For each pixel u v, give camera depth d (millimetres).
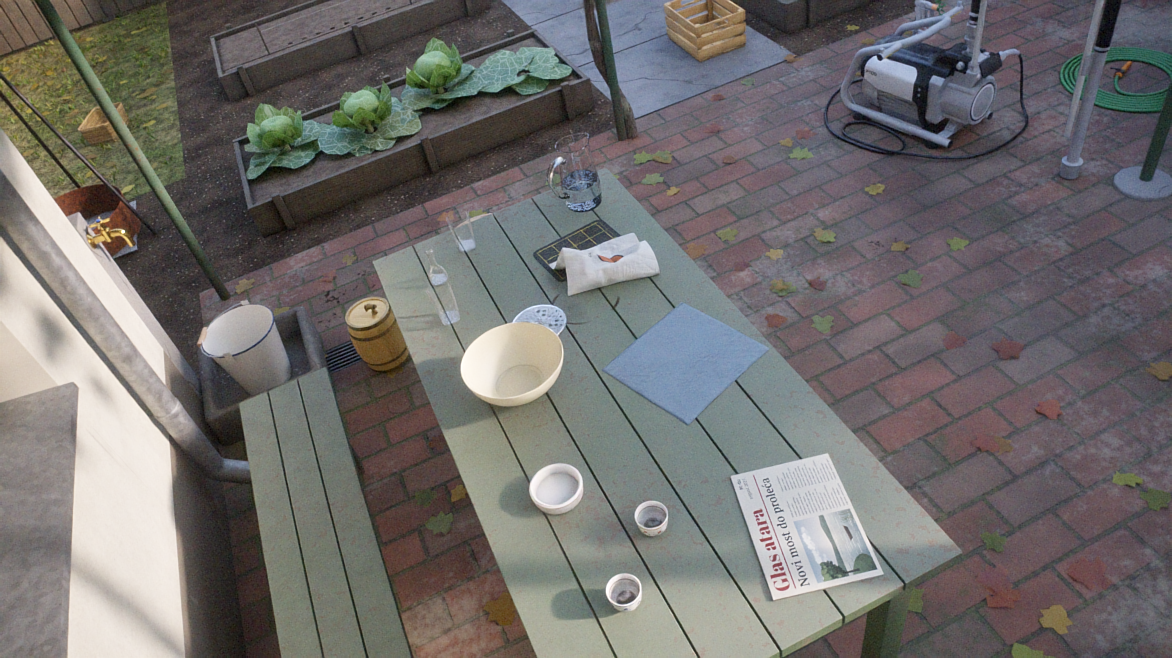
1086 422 2534
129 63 6232
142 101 5658
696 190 3750
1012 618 2159
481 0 5612
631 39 4942
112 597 1840
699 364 1984
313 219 4166
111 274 2768
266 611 2592
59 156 5282
